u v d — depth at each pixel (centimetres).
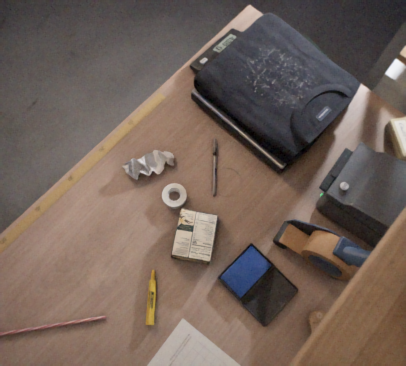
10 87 207.3
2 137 198.0
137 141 101.1
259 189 97.9
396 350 43.6
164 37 220.5
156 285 89.7
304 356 43.1
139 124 102.7
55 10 224.2
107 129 201.1
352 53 220.8
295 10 229.3
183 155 100.2
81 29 220.6
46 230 93.0
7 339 85.1
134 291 89.1
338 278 87.2
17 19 221.5
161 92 106.0
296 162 100.5
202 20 225.0
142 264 91.1
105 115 203.7
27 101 204.9
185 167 99.2
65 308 87.5
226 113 99.3
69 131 200.1
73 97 206.5
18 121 201.1
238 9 228.3
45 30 219.6
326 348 43.5
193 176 98.5
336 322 44.4
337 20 227.9
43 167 193.5
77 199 95.7
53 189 96.3
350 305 45.0
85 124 201.7
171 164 97.7
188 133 102.3
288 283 90.4
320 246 82.0
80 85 208.9
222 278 89.2
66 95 206.8
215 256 92.2
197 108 104.7
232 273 89.7
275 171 99.6
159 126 102.7
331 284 90.9
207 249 89.3
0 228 183.1
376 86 126.2
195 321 87.4
